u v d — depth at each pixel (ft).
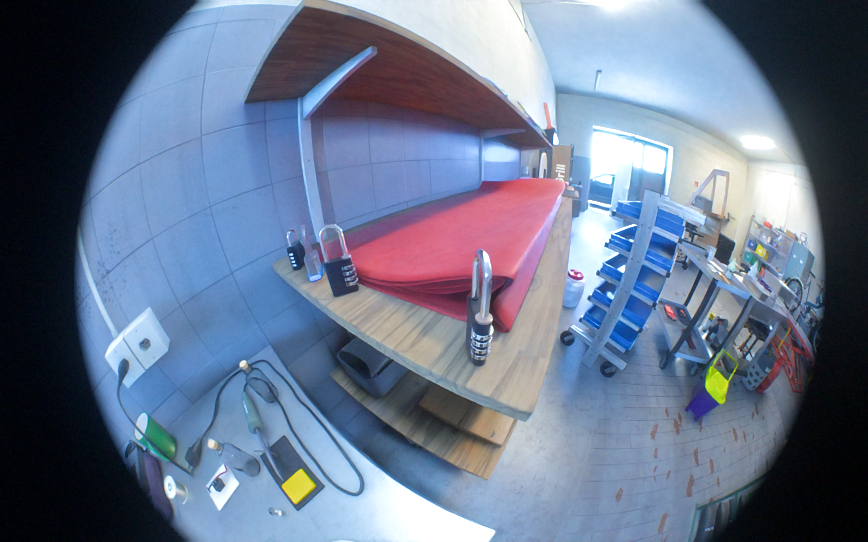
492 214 1.947
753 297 1.237
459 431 1.504
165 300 0.503
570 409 3.221
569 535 1.126
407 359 0.620
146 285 0.351
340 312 0.801
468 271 0.681
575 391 3.552
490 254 0.774
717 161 6.936
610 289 4.018
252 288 1.155
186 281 0.660
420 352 0.635
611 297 3.760
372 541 0.353
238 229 0.971
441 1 1.352
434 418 1.618
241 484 0.352
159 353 0.376
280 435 0.716
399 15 1.138
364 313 0.799
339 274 0.859
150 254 0.369
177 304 0.597
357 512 0.470
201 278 0.768
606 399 3.209
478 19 2.159
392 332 0.711
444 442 1.417
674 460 1.398
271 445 0.644
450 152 2.904
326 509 0.443
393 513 0.497
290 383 1.037
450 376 0.557
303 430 0.786
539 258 1.125
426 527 0.449
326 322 1.859
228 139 0.674
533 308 0.805
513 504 1.860
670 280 6.987
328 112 1.242
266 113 0.824
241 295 1.077
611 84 8.601
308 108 0.989
